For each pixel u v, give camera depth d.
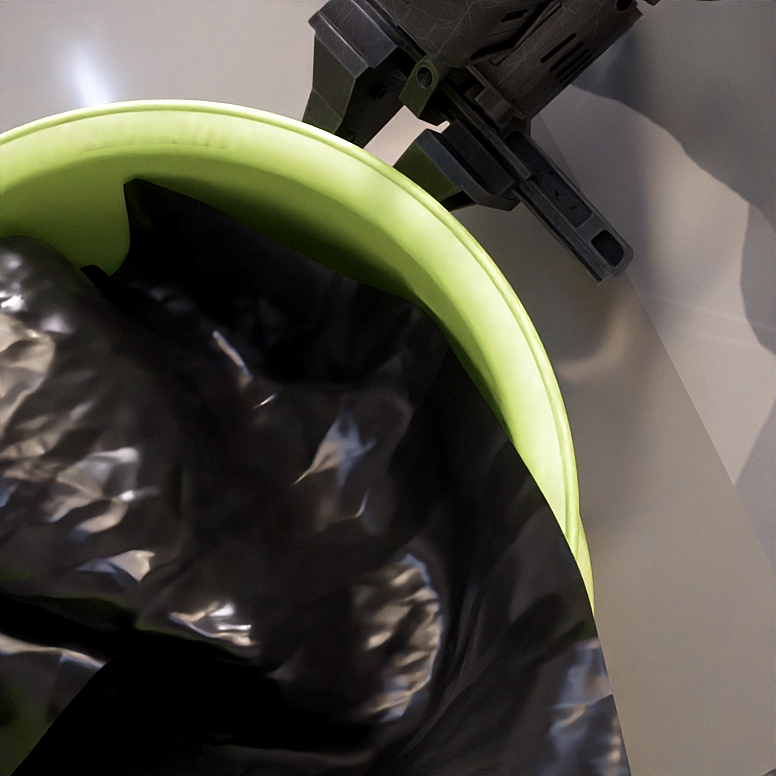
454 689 0.338
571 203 0.415
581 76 0.533
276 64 0.535
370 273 0.400
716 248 0.511
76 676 0.353
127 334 0.375
